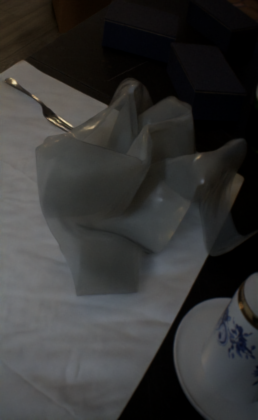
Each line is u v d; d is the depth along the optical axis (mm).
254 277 367
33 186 548
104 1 2485
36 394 372
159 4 965
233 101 665
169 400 378
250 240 516
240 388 364
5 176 555
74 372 391
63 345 408
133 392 381
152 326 429
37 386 377
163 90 724
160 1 977
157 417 366
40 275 460
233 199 561
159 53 783
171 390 384
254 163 617
